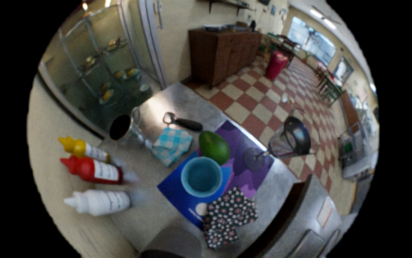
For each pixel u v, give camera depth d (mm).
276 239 141
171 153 269
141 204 211
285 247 107
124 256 79
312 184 201
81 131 323
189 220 203
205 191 201
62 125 172
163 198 227
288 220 171
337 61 1420
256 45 1537
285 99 1642
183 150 277
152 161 272
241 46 1245
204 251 154
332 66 1923
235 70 1660
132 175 247
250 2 936
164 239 127
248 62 1822
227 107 1469
